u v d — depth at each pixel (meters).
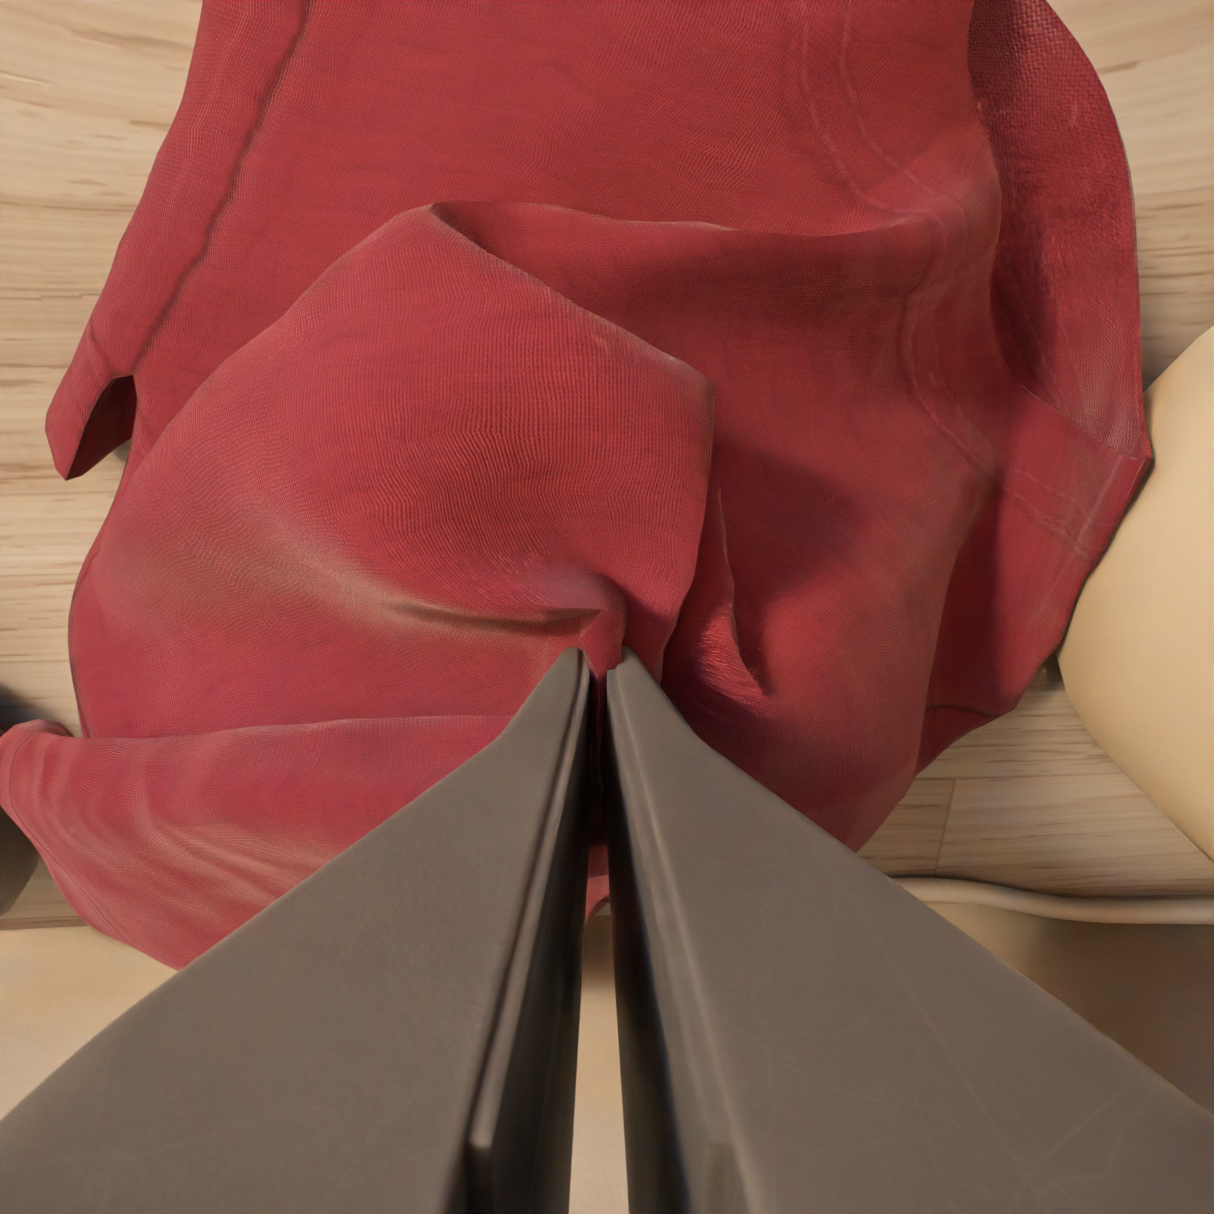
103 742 0.131
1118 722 0.148
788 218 0.114
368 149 0.113
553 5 0.106
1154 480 0.134
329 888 0.052
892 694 0.123
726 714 0.108
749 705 0.107
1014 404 0.153
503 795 0.063
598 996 0.205
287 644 0.122
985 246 0.123
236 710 0.127
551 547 0.097
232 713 0.127
